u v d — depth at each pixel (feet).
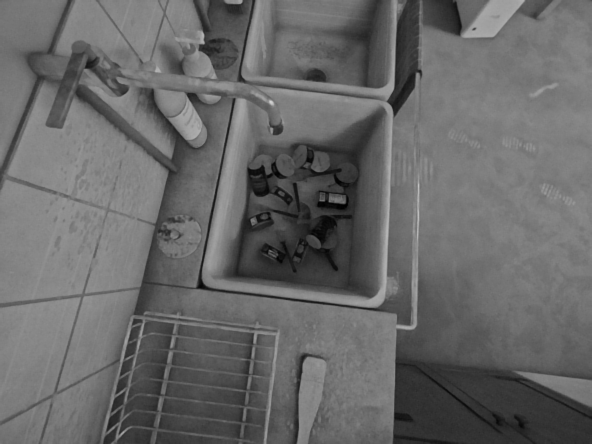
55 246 1.067
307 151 2.655
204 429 1.558
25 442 1.043
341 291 2.035
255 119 2.487
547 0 5.677
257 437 1.554
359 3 2.706
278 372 1.634
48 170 1.004
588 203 4.993
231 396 1.599
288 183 2.882
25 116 0.908
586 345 4.425
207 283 1.751
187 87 0.930
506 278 4.647
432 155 5.151
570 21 5.964
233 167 2.038
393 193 4.959
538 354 4.378
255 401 1.596
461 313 4.500
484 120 5.349
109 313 1.449
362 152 2.712
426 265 4.670
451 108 5.396
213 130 1.995
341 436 1.564
